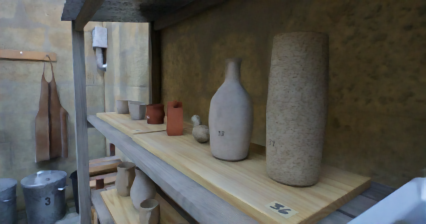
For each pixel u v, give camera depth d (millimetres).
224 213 316
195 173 414
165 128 802
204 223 316
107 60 2437
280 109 356
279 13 666
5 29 2075
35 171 2332
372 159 493
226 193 345
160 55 1345
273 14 684
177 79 1191
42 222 2058
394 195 312
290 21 637
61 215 2182
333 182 383
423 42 415
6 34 2083
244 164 460
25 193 2013
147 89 1544
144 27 1527
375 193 385
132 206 1071
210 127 489
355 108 517
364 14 490
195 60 1043
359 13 497
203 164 455
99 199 1161
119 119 967
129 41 1804
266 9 704
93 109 2589
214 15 914
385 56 463
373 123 489
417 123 427
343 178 401
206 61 974
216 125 469
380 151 480
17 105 2188
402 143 448
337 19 536
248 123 468
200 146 584
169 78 1266
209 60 955
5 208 1905
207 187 385
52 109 2300
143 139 640
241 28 795
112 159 2019
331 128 560
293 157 354
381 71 471
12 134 2189
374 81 483
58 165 2445
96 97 2593
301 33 336
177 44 1171
